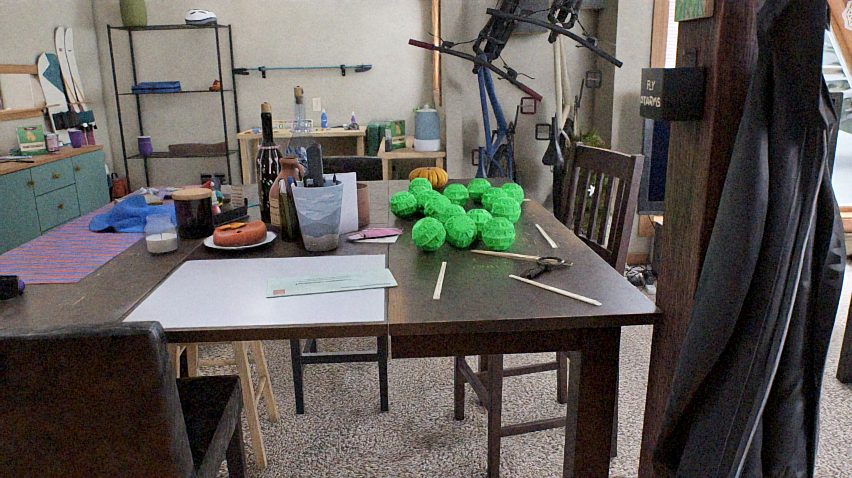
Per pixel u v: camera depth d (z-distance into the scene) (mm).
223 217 1648
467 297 1090
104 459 909
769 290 776
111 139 5431
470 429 2297
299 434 2280
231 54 5241
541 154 4408
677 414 882
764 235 774
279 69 5218
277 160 1622
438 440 2231
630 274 4013
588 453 1128
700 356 827
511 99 4298
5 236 3281
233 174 5553
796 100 748
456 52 3208
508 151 4059
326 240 1381
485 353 1081
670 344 994
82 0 4958
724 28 805
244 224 1483
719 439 831
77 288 1166
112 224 1583
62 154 3893
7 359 830
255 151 5430
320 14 5211
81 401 871
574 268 1239
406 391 2583
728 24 804
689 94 851
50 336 833
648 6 3759
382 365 2378
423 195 1668
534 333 1076
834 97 3561
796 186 761
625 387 2577
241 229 1467
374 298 1091
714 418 840
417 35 5283
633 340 3028
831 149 3644
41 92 4424
